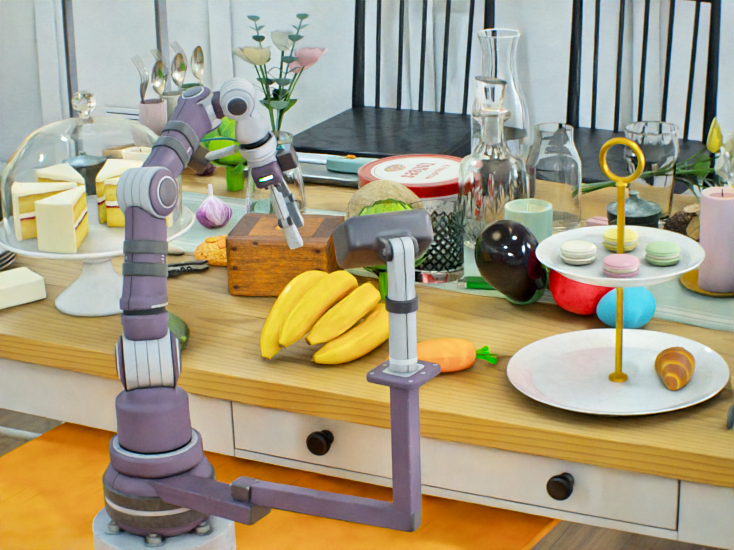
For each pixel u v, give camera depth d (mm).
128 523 2009
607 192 2862
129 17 5134
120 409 1996
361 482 2255
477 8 4605
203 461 2045
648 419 2000
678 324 2284
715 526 1979
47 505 2215
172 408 1989
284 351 2244
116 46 5189
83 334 2325
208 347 2266
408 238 1766
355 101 4702
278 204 2131
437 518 2151
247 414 2244
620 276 1987
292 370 2182
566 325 2296
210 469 2049
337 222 2477
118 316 2387
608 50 4469
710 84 4214
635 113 4478
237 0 4942
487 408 2050
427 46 4697
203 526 2032
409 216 1796
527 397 2076
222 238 2624
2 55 5406
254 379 2160
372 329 2206
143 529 2010
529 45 4569
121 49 5184
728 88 4347
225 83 2082
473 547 2075
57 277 2552
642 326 2282
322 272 2285
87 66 5263
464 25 4638
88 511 2196
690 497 1983
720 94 4363
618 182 2020
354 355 2189
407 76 4767
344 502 1884
